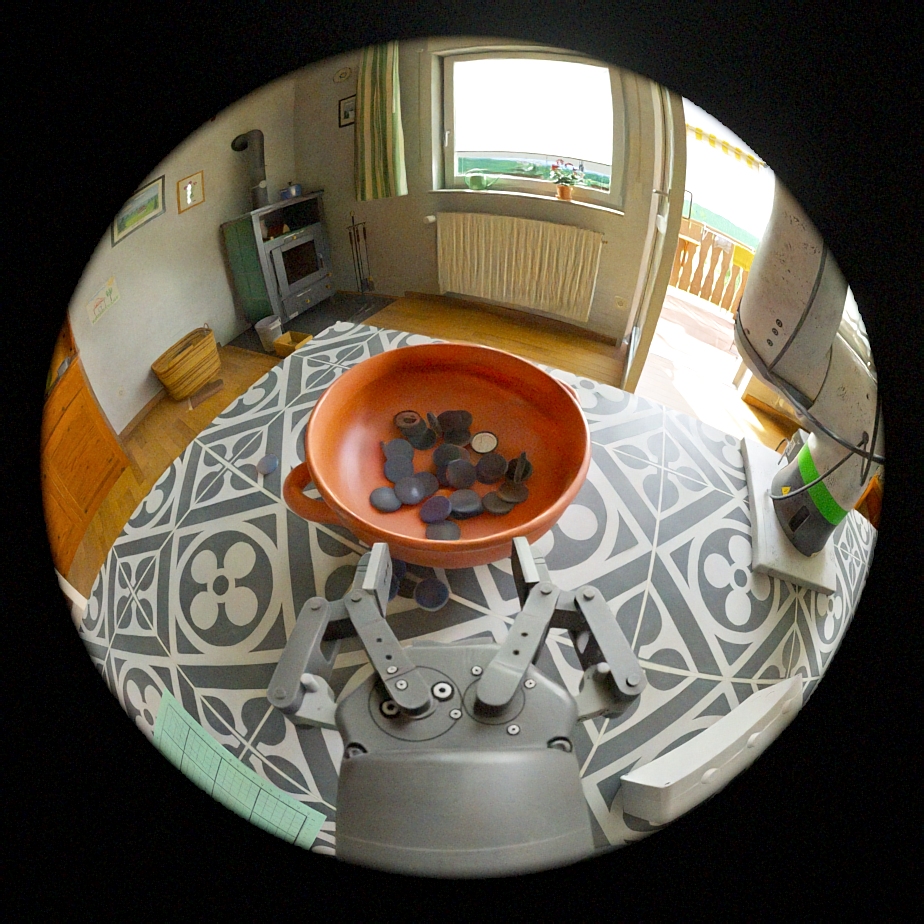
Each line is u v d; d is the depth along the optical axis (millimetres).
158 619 231
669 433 423
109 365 1174
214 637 236
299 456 398
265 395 488
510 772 51
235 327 2179
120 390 1341
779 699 104
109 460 1119
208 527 323
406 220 1944
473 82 1009
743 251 1889
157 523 318
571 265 1617
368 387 369
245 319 2238
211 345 1714
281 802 124
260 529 326
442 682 98
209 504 345
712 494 351
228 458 397
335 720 83
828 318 115
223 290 1910
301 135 1511
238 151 1193
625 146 1079
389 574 175
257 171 1343
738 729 113
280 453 402
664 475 374
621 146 1066
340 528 332
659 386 1680
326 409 313
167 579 268
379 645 107
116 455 1168
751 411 1580
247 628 250
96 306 845
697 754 119
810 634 185
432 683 99
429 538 294
